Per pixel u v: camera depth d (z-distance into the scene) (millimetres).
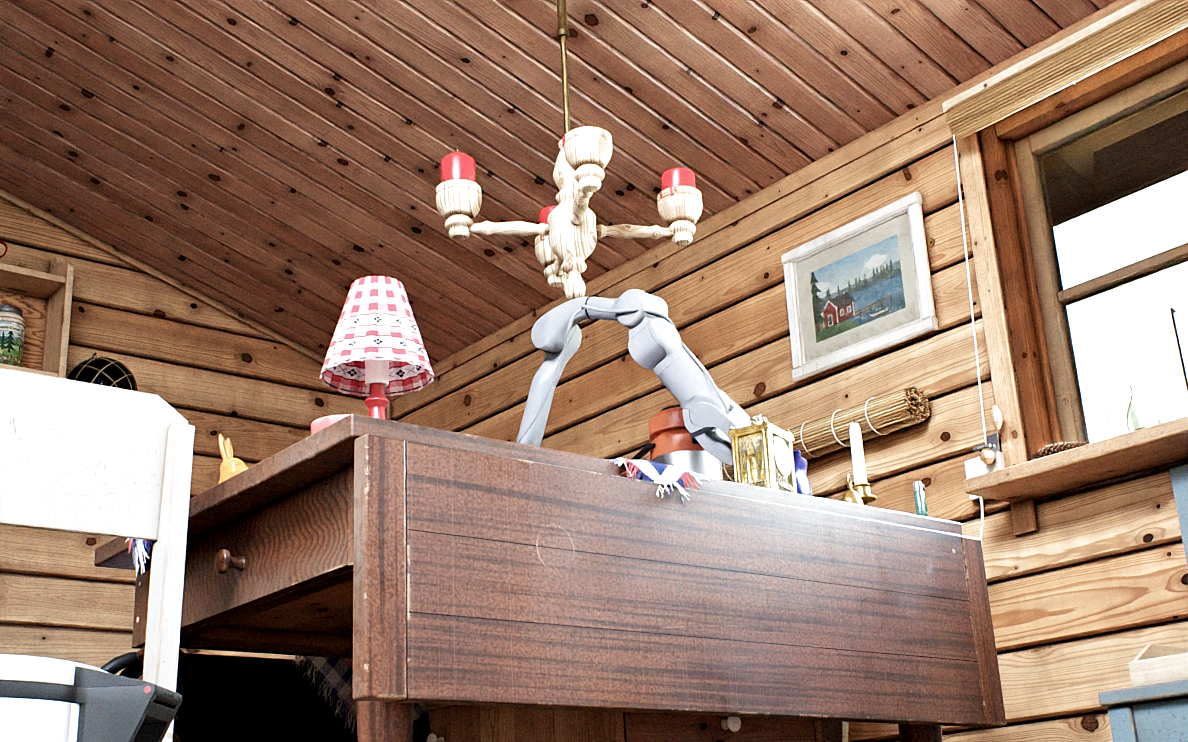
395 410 4916
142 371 4409
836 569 2118
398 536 1652
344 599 2089
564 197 2743
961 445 3051
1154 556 2666
